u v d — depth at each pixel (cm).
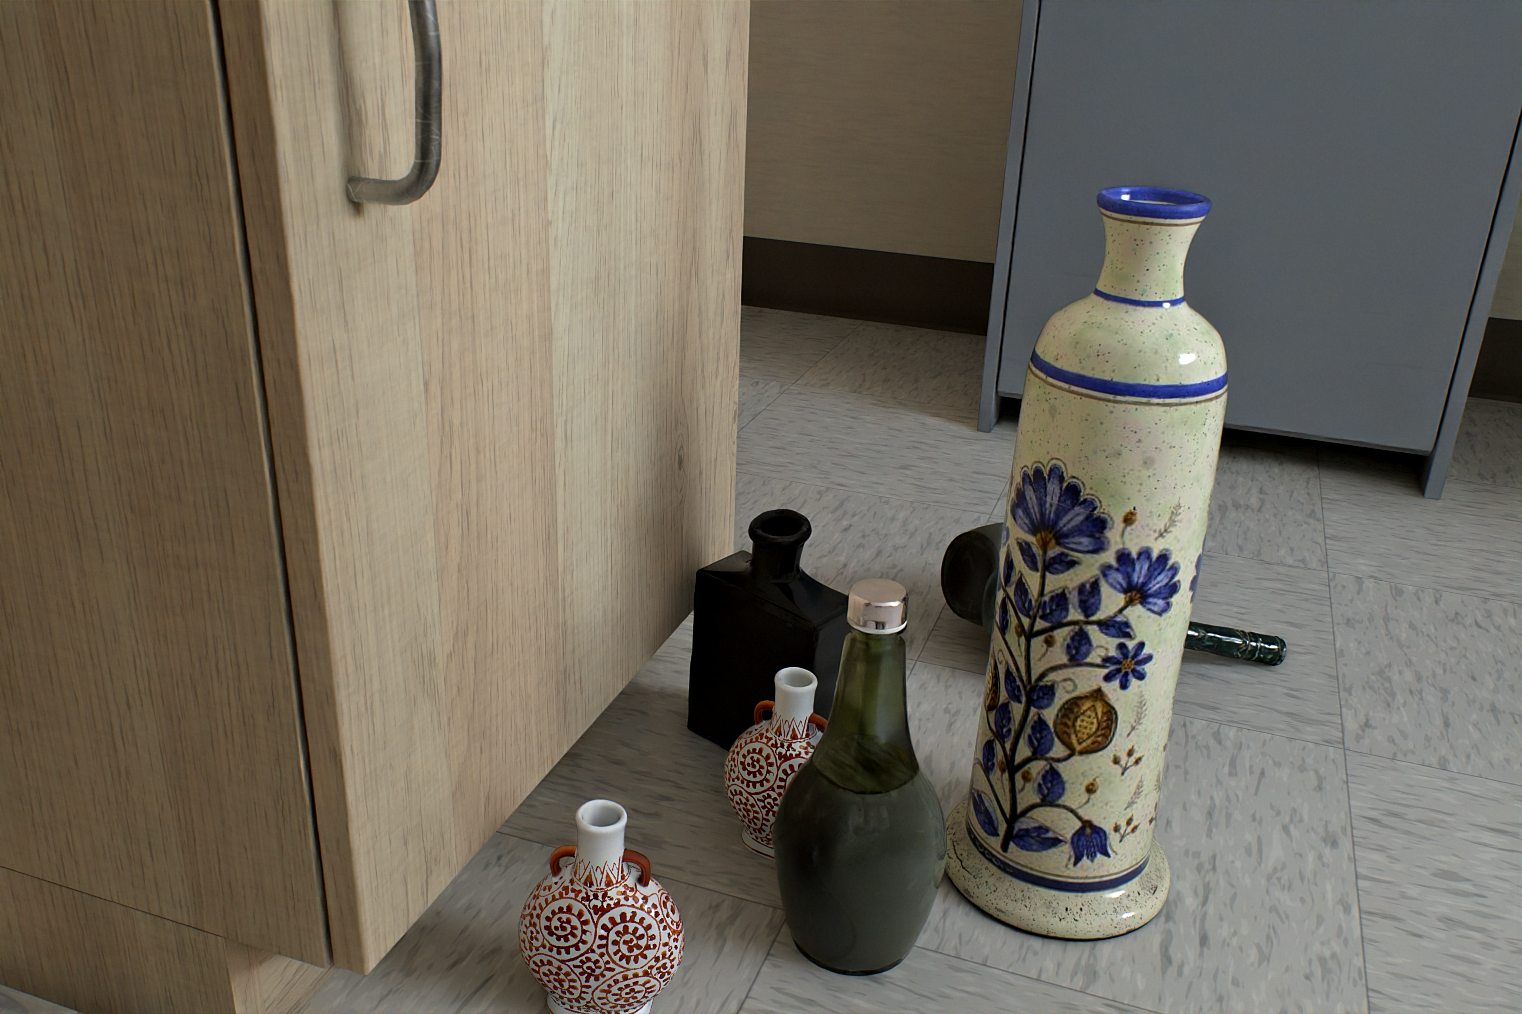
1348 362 132.5
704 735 89.2
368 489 51.1
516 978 68.5
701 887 75.5
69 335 49.2
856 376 166.2
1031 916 72.4
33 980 65.8
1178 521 64.6
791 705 74.2
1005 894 73.4
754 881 76.2
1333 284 130.4
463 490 57.9
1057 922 72.1
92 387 49.7
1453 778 88.4
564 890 63.2
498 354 58.8
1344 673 101.0
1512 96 119.6
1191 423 62.6
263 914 57.7
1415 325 129.2
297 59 43.3
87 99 44.9
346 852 54.6
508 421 60.7
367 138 47.5
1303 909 75.7
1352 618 109.5
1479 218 124.0
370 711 53.8
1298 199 128.7
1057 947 72.0
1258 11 124.0
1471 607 112.2
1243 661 102.1
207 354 47.2
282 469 48.2
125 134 44.9
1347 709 96.1
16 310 49.6
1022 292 141.2
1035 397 65.4
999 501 130.1
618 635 77.4
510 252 58.3
